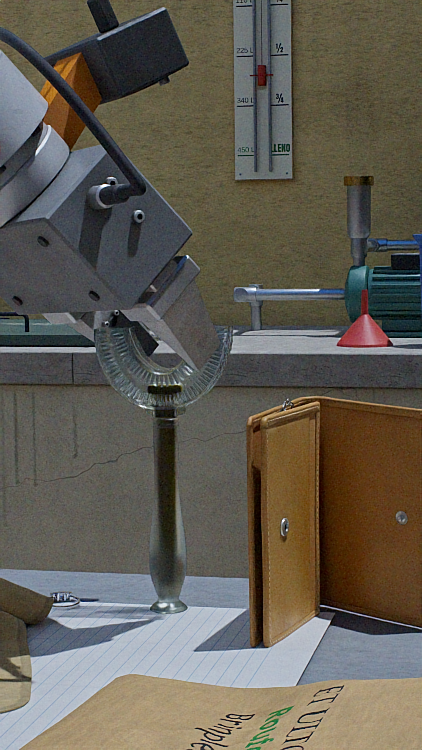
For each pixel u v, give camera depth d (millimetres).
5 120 720
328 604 828
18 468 3231
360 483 805
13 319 3837
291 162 3829
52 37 3948
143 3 3887
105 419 3177
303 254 3863
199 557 3163
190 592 870
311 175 3838
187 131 3896
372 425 796
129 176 677
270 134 3820
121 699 646
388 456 789
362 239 3451
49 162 741
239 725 628
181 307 757
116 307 736
